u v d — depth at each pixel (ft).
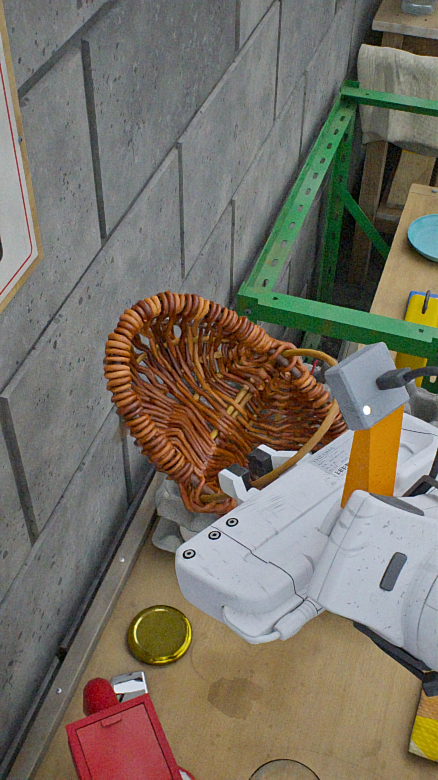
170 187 3.158
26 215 2.100
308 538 1.768
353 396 1.544
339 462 1.952
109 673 3.089
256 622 1.667
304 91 5.032
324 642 3.176
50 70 2.148
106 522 3.377
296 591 1.713
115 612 3.253
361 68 6.119
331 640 3.182
